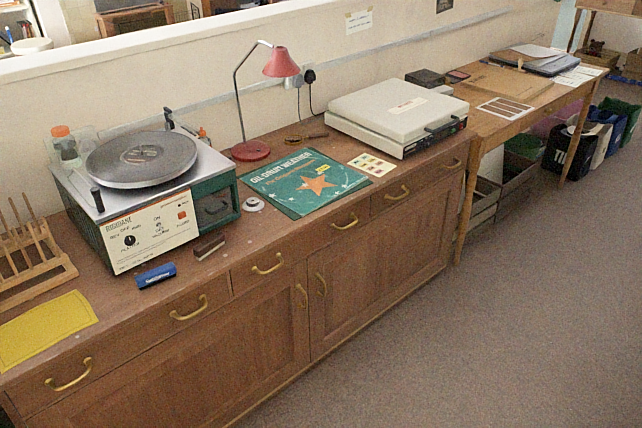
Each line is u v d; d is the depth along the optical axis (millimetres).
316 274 1681
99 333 1160
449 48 2625
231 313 1480
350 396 1910
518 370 1995
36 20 4256
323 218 1544
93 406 1283
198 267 1341
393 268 2043
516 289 2372
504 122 2146
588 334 2141
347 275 1827
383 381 1963
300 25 1908
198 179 1339
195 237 1422
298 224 1494
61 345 1129
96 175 1289
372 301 2053
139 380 1352
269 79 1914
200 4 4969
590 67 2696
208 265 1347
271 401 1897
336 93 2201
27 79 1367
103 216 1200
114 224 1229
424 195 1952
